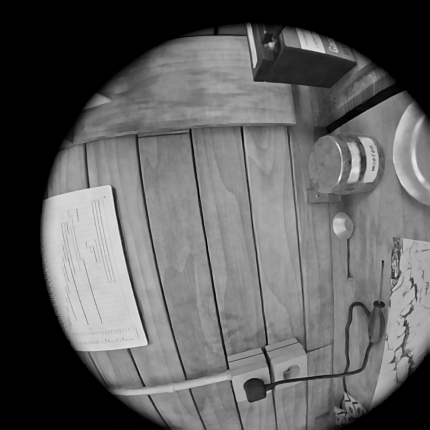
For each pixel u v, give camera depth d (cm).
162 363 34.8
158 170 30.9
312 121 36.5
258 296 38.1
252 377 33.3
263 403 41.9
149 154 30.2
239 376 32.6
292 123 33.2
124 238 30.8
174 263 33.3
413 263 21.9
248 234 36.1
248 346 38.9
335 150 23.0
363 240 30.5
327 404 47.6
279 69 21.6
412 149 18.7
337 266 38.4
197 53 27.6
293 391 43.5
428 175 17.6
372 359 30.5
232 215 34.9
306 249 39.4
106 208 28.8
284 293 39.4
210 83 28.9
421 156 17.9
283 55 19.0
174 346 35.1
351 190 25.6
